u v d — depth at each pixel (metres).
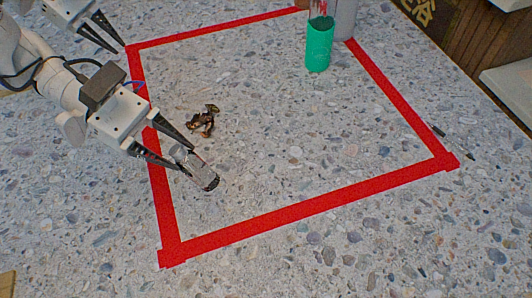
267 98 0.879
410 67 0.927
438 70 0.917
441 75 0.905
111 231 0.678
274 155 0.772
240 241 0.656
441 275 0.603
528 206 0.674
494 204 0.680
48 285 0.617
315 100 0.868
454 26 1.096
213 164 0.763
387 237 0.650
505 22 0.921
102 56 1.005
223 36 1.040
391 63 0.940
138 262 0.639
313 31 0.825
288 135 0.805
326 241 0.649
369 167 0.744
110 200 0.719
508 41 0.930
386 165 0.745
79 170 0.767
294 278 0.612
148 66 0.970
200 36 1.044
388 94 0.870
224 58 0.979
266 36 1.032
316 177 0.733
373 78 0.907
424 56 0.952
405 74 0.912
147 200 0.716
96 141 0.815
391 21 1.054
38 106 0.894
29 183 0.751
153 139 0.812
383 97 0.865
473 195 0.694
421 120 0.816
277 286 0.605
